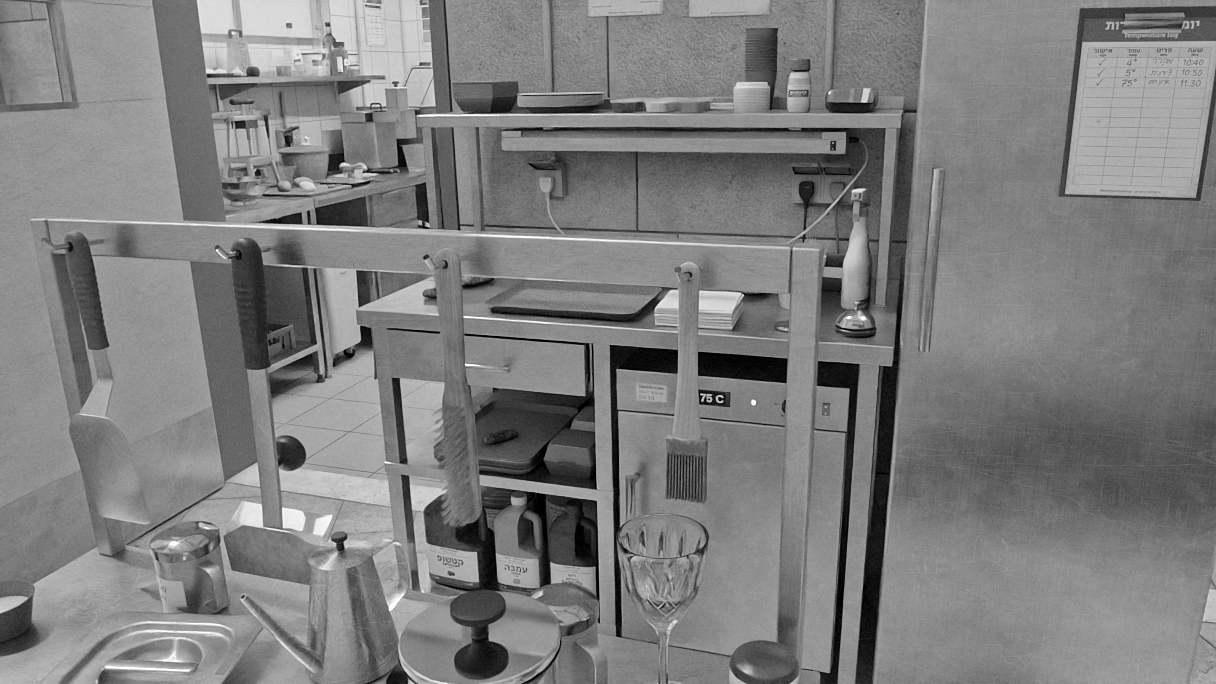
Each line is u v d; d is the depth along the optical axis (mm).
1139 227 1565
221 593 942
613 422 2032
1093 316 1630
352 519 3017
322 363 4374
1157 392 1632
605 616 2172
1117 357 1637
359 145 5234
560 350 1981
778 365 1974
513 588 2303
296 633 940
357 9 5482
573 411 2455
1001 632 1857
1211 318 1570
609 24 2404
